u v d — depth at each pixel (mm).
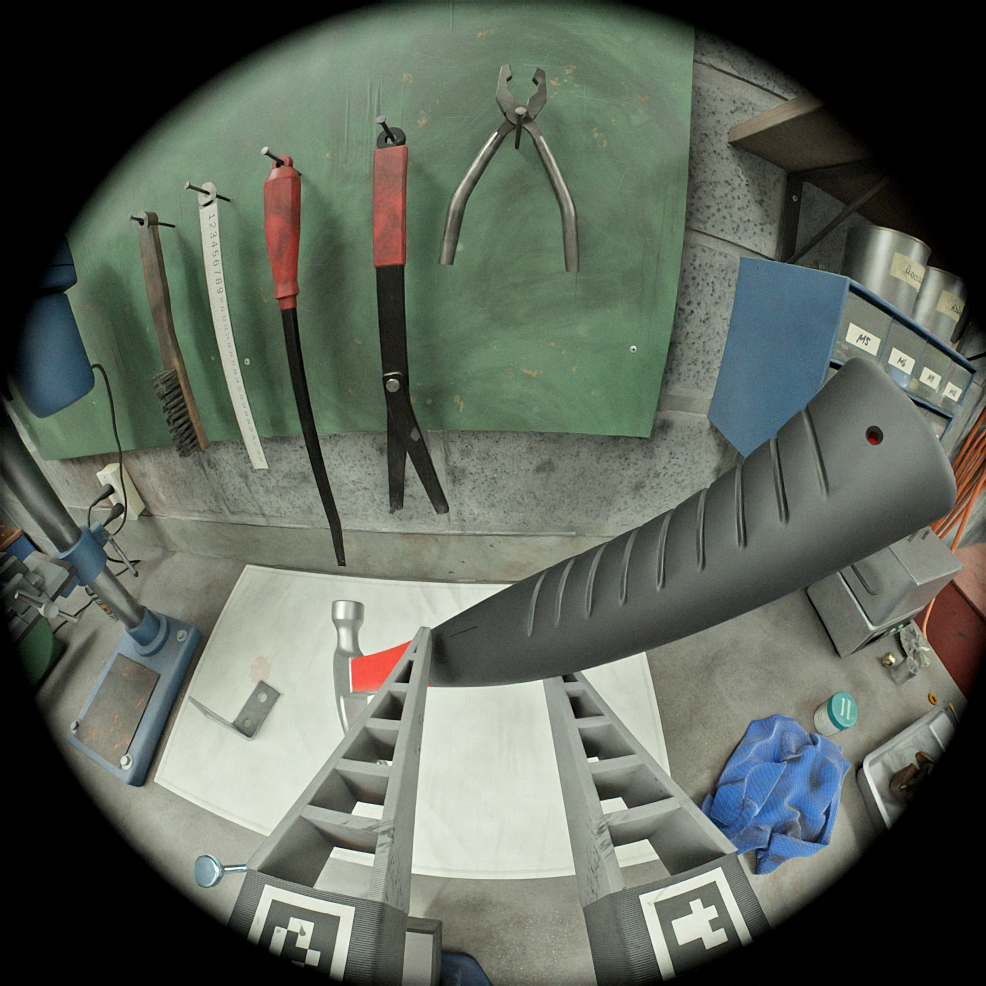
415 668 102
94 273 187
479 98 162
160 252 180
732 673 413
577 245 227
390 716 91
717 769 301
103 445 350
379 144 167
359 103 155
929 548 296
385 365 291
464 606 526
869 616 331
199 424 307
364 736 75
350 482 454
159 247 177
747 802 229
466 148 196
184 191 169
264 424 358
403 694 92
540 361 326
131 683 282
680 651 455
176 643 365
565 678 107
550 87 154
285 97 135
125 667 297
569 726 80
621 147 188
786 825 199
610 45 119
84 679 271
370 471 443
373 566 551
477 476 451
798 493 50
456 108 168
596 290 280
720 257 269
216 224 183
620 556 82
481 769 331
